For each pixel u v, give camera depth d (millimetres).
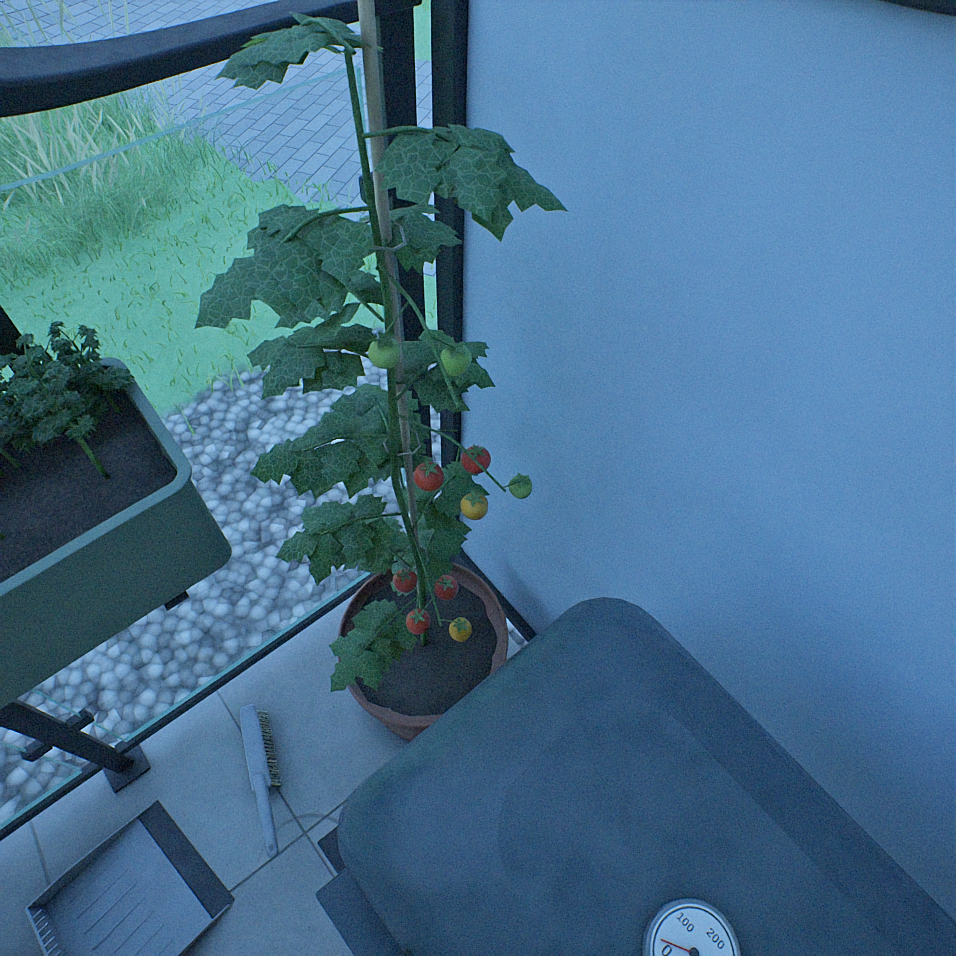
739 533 659
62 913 1089
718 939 354
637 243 564
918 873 710
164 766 1230
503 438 970
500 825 392
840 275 432
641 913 367
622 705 436
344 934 479
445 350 480
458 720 460
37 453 567
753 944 360
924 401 429
